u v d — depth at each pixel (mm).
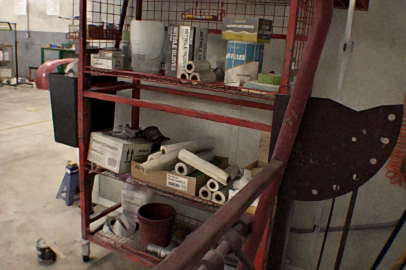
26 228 2232
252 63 1504
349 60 1621
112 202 2577
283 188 659
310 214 1872
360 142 577
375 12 1522
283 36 1623
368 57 1578
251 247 674
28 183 2886
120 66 1731
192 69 1452
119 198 2542
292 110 583
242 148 1987
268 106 1728
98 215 2014
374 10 1523
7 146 3725
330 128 596
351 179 597
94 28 1820
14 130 4320
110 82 2056
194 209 2237
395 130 548
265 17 1770
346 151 591
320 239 1872
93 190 2651
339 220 1801
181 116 2139
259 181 514
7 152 3548
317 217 1344
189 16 1766
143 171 1596
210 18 1721
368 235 1742
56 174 3118
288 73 1224
